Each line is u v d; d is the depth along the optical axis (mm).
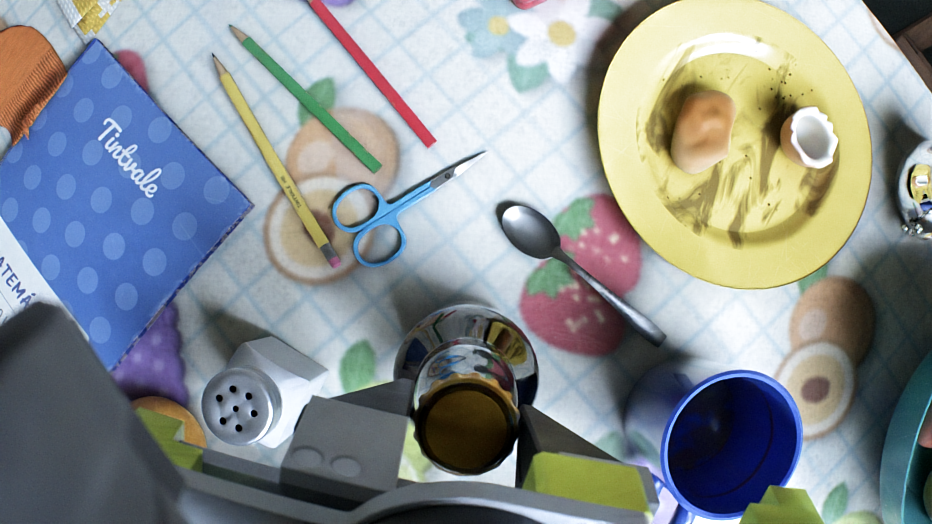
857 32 432
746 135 422
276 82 422
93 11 416
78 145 408
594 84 425
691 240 407
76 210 406
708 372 335
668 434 322
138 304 404
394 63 424
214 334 414
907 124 430
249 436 317
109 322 403
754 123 422
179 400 411
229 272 416
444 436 187
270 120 420
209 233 407
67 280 403
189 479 115
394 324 416
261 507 114
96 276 404
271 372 344
